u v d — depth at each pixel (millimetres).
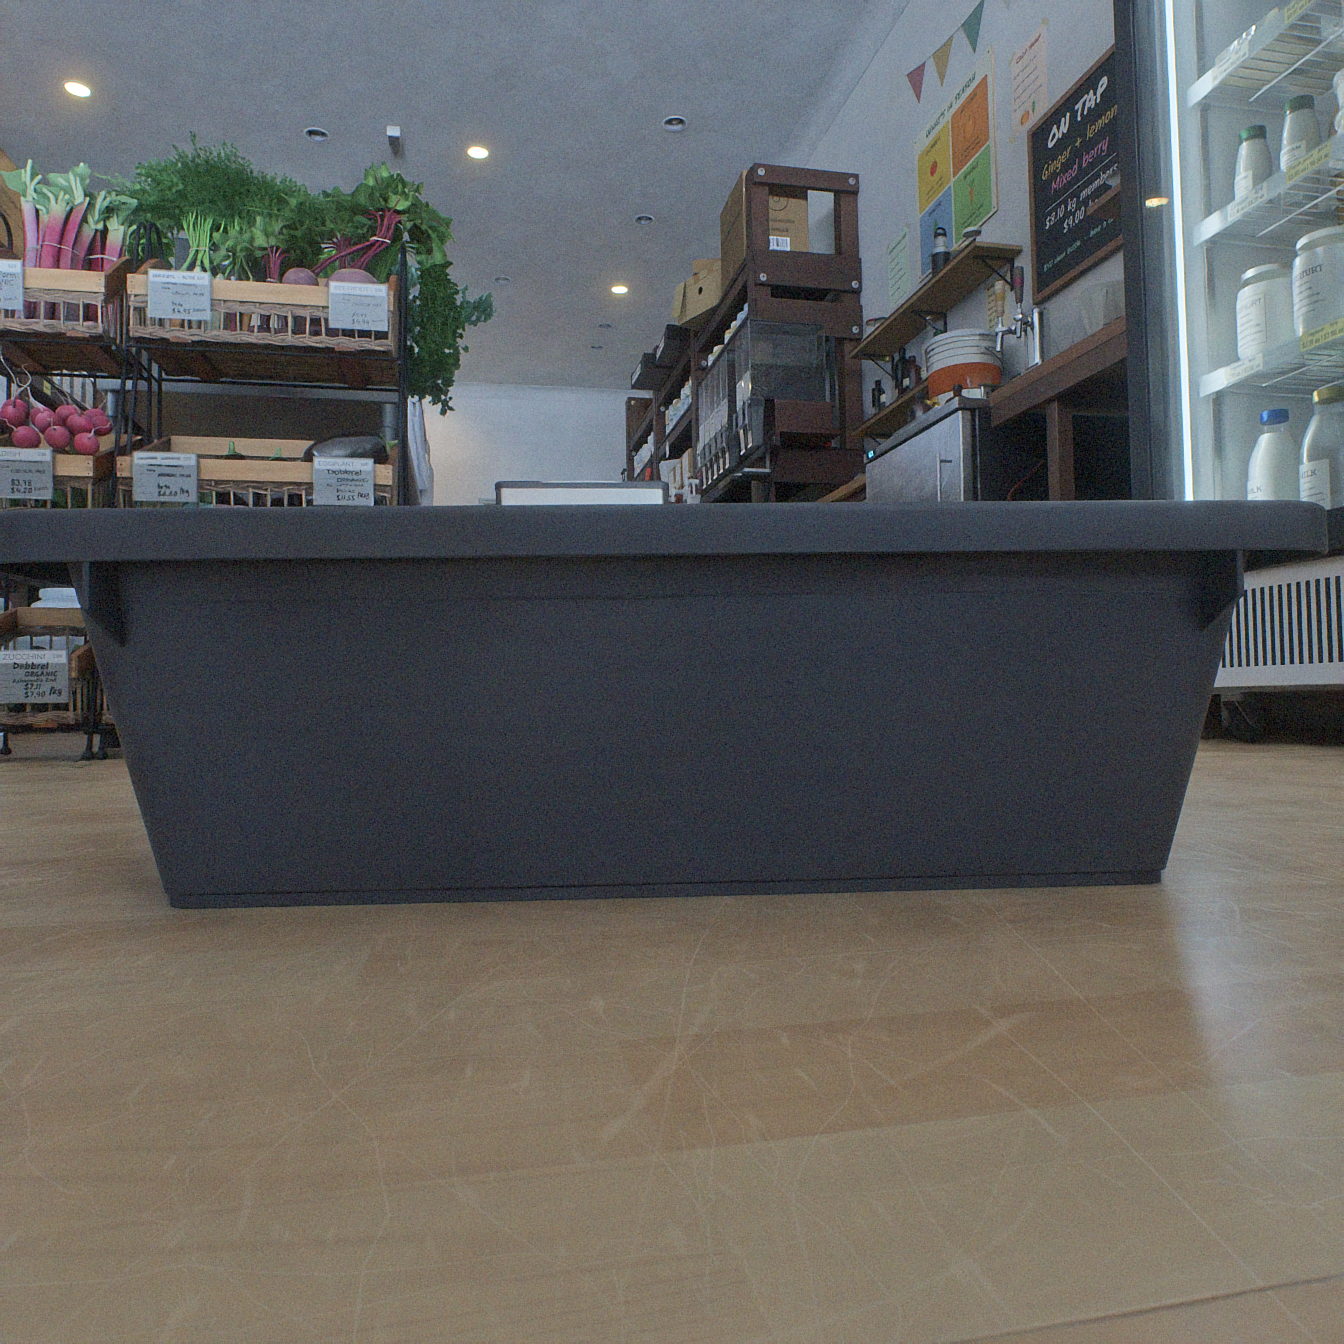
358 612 414
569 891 437
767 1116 206
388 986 307
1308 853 526
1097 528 401
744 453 4401
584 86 4847
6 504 1869
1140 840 445
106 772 1393
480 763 426
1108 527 401
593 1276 149
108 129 5123
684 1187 176
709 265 5299
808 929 374
